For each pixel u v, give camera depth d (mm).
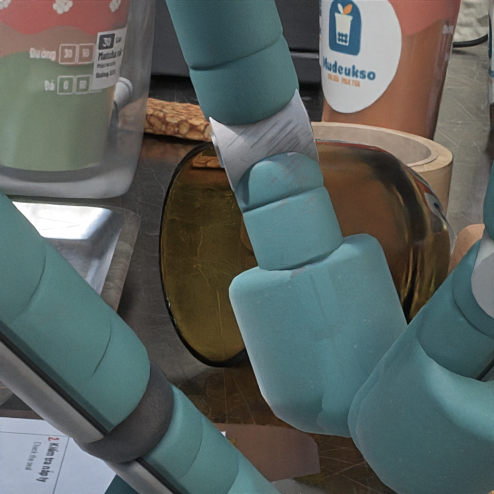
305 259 175
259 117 174
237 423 409
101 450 141
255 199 176
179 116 766
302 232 175
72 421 133
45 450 372
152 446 143
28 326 123
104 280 475
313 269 175
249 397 429
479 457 159
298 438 397
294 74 177
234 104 172
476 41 1218
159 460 144
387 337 179
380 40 681
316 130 619
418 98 699
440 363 157
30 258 122
